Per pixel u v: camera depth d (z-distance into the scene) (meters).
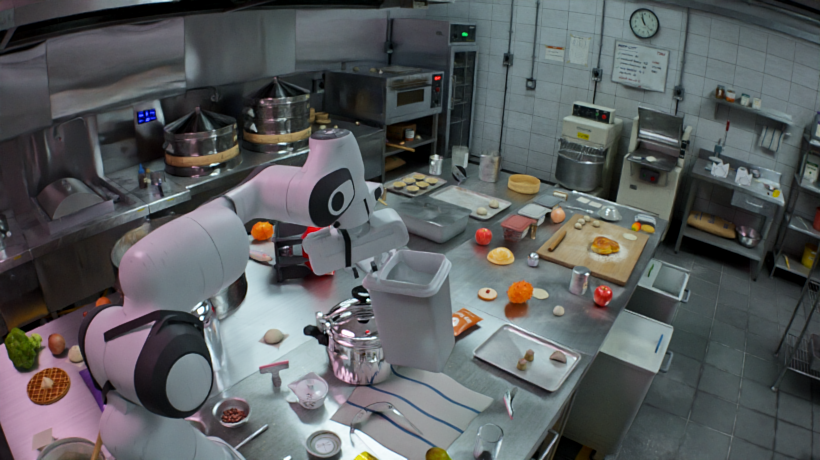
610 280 2.014
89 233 2.297
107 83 2.923
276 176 0.794
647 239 2.379
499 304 1.848
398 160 5.045
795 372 2.477
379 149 4.273
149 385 0.441
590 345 1.620
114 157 3.057
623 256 2.188
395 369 1.447
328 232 0.925
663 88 4.211
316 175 0.771
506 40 5.088
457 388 1.422
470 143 5.689
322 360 1.513
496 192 2.939
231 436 1.187
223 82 3.755
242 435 1.196
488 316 1.774
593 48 4.527
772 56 3.387
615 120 4.439
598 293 1.827
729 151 3.984
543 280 2.020
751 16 3.350
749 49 3.519
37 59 2.404
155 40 3.120
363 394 1.383
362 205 0.881
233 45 3.704
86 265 2.342
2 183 2.364
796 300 3.309
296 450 1.171
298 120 3.528
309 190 0.758
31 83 2.426
